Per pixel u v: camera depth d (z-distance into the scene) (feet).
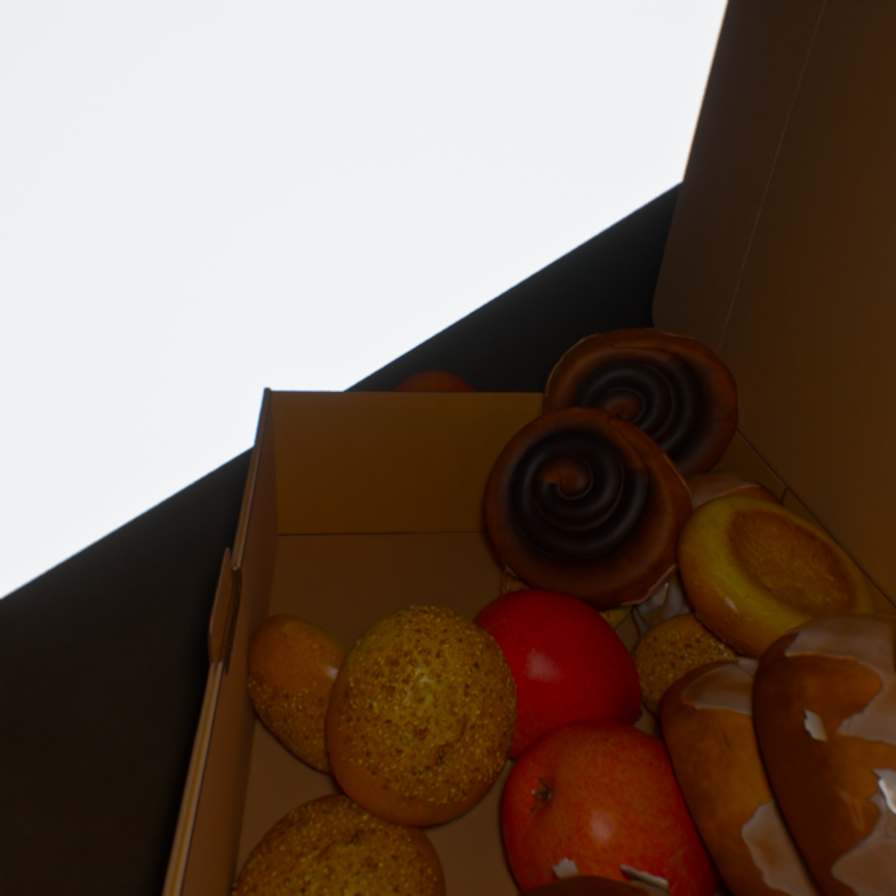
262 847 0.934
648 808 0.849
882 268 1.044
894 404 1.016
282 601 1.408
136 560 1.499
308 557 1.516
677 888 0.838
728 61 1.443
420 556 1.539
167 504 1.656
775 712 0.749
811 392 1.182
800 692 0.736
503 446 1.519
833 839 0.679
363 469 1.512
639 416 1.339
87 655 1.296
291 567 1.488
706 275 1.505
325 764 1.020
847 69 1.131
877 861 0.654
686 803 0.875
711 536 1.020
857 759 0.679
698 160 1.541
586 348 1.333
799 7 1.248
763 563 1.015
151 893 0.987
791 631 0.817
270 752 1.143
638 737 0.920
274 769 1.120
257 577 1.180
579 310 2.797
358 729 0.909
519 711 1.042
